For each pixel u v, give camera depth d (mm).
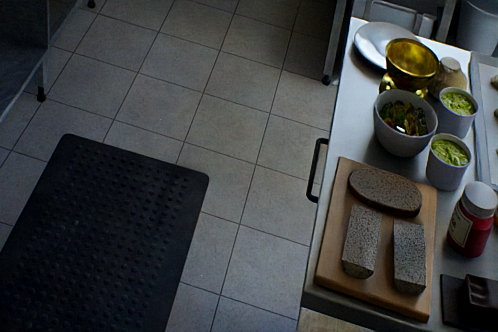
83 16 3505
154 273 2526
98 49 3350
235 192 2870
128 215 2690
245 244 2697
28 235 2554
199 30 3580
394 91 1663
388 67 1693
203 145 3024
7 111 2686
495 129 1735
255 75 3405
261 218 2798
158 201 2756
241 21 3692
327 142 1782
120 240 2604
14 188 2702
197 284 2538
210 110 3183
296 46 3619
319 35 3719
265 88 3350
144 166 2874
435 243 1457
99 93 3142
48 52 2962
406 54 1761
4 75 2800
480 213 1392
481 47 3328
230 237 2708
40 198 2677
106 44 3385
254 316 2485
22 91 3072
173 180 2848
